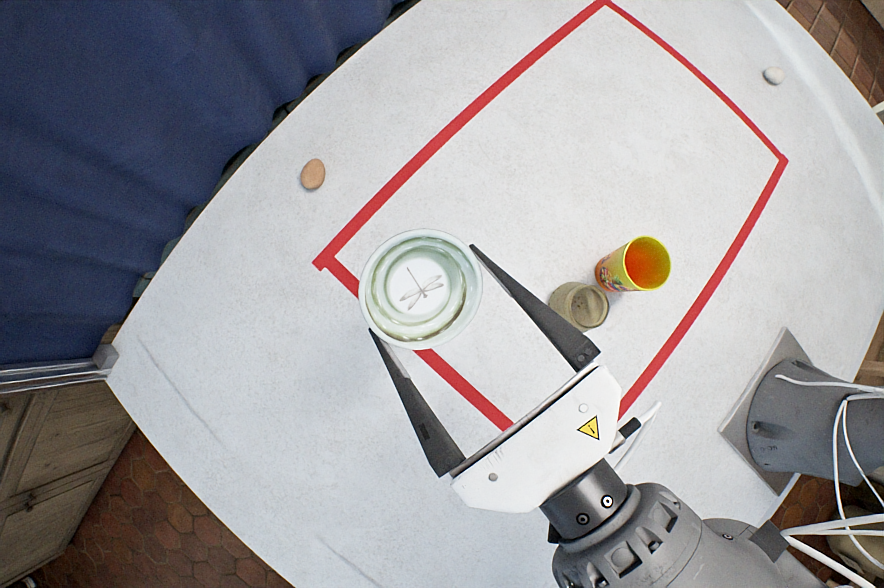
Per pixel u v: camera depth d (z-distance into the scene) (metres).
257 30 0.442
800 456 0.463
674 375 0.598
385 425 0.595
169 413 0.595
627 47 0.638
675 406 0.594
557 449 0.217
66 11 0.217
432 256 0.284
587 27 0.641
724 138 0.626
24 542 0.860
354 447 0.592
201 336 0.604
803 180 0.622
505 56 0.635
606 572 0.163
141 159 0.432
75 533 1.311
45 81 0.240
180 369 0.600
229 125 0.548
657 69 0.635
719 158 0.623
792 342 0.585
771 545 0.182
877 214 0.618
